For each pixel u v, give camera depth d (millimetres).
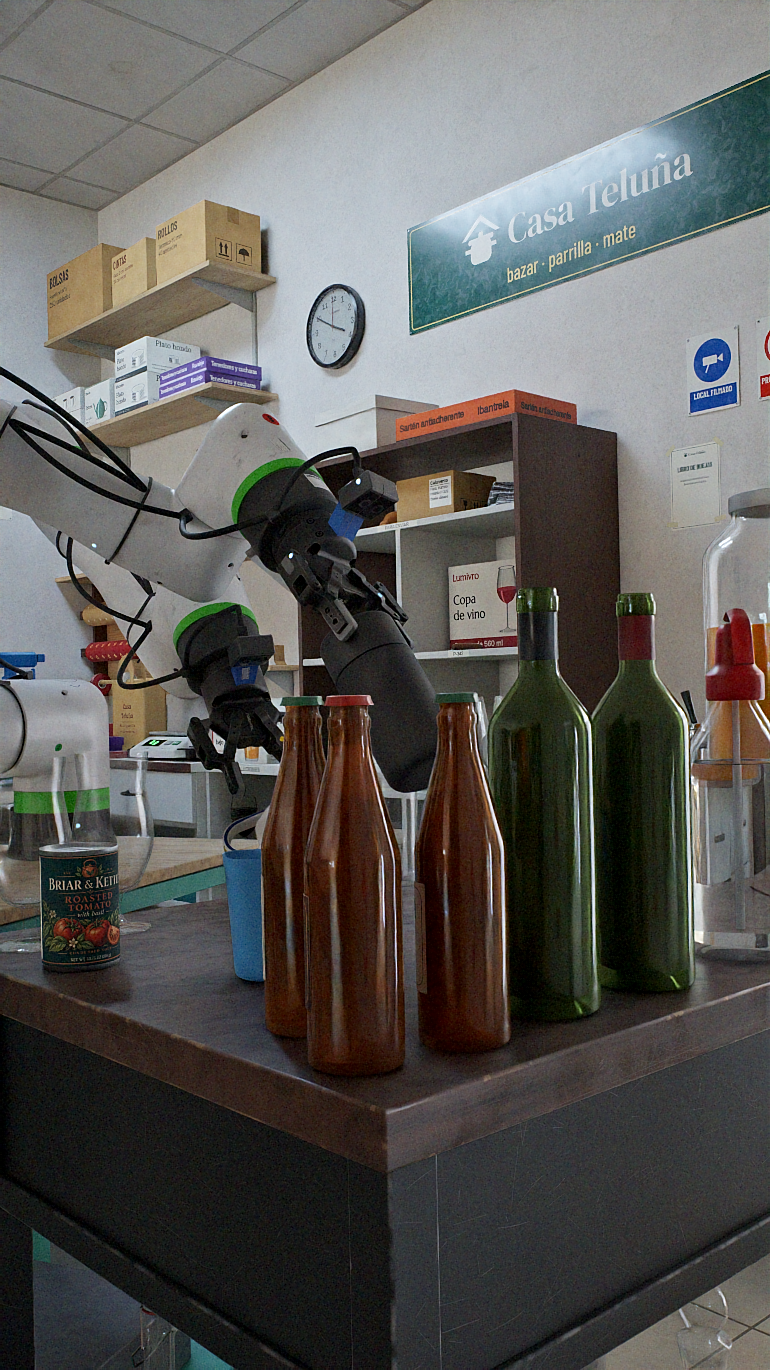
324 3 3784
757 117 2942
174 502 1328
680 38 3106
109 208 5272
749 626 999
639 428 3216
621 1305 857
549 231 3432
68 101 4364
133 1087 947
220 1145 858
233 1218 847
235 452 1262
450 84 3721
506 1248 789
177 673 1417
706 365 3057
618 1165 869
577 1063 776
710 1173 946
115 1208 970
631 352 3232
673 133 3121
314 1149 778
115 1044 883
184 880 1630
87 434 1220
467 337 3681
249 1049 786
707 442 3062
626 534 3252
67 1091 1028
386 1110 667
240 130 4542
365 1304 724
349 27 3922
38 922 1348
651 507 3191
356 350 4051
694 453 3090
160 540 1319
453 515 3173
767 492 1186
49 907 1026
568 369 3392
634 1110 883
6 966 1051
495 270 3587
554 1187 822
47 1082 1055
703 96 3058
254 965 962
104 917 1032
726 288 3016
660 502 3170
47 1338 1636
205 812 3988
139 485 1297
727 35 3005
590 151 3320
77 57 4067
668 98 3136
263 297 4448
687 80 3093
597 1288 850
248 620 1453
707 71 3049
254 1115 755
